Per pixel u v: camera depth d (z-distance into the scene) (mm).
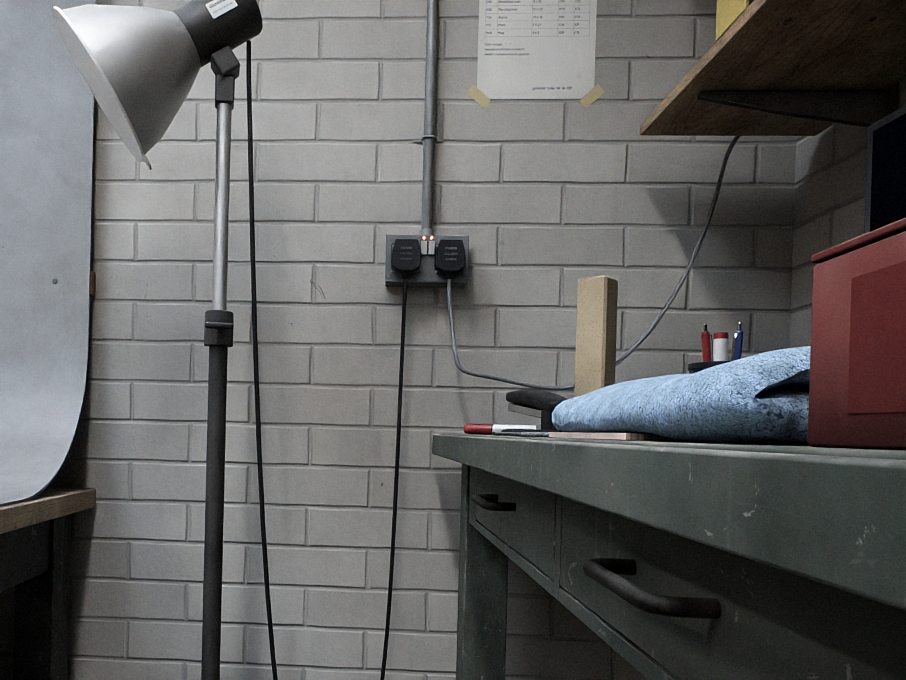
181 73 1040
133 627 1406
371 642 1379
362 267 1375
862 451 202
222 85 1072
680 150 1339
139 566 1405
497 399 1362
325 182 1378
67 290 1372
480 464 769
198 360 1395
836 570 191
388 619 1326
